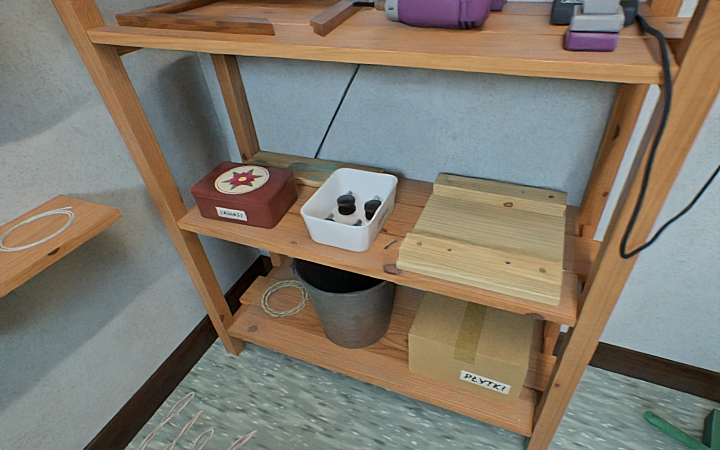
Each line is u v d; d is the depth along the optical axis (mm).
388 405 1058
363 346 1056
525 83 758
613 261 541
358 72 869
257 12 711
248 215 836
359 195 911
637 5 499
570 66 424
